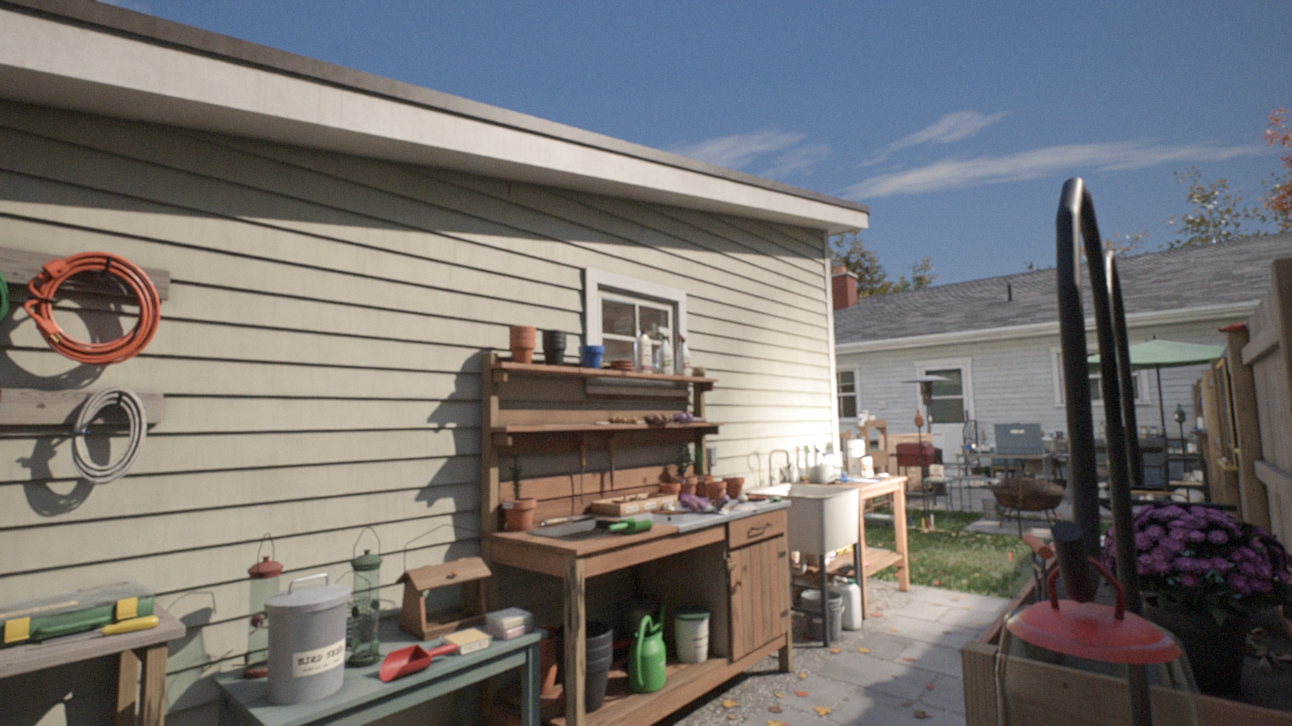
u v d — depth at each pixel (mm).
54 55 1455
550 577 2789
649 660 2428
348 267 2195
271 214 2019
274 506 1965
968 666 1327
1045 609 298
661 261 3583
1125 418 692
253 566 1780
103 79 1520
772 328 4522
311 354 2079
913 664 3226
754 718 2674
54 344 1543
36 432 1561
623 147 2983
